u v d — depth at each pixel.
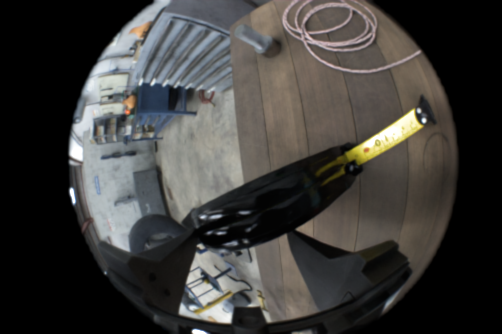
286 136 0.186
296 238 0.098
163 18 0.341
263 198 0.071
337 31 0.119
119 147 2.856
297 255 0.095
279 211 0.070
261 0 0.758
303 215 0.072
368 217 0.133
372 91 0.116
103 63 0.585
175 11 0.344
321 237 0.170
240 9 0.700
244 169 0.237
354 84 0.127
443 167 0.068
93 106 1.240
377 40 0.092
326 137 0.156
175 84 1.031
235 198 0.073
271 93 0.190
